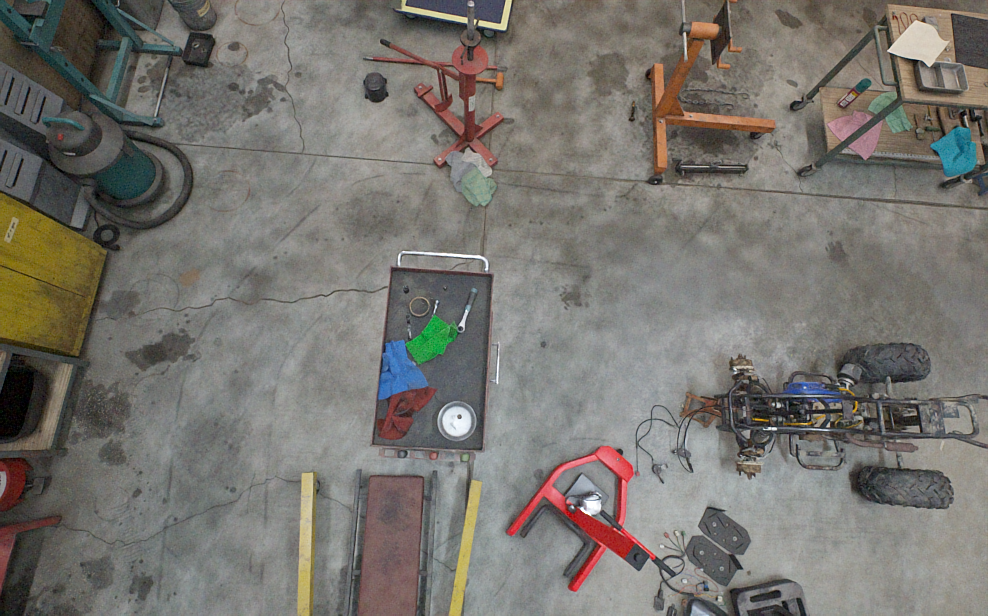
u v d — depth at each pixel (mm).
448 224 2974
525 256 2954
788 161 3245
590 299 2912
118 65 2943
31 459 2499
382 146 3078
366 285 2844
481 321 1990
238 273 2813
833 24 3566
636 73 3344
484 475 2622
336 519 2521
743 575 2581
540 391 2755
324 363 2716
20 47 2607
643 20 3462
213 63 3149
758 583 2575
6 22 2262
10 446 2398
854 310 3005
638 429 2737
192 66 3133
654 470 2667
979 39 2563
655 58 3386
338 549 2486
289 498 2531
